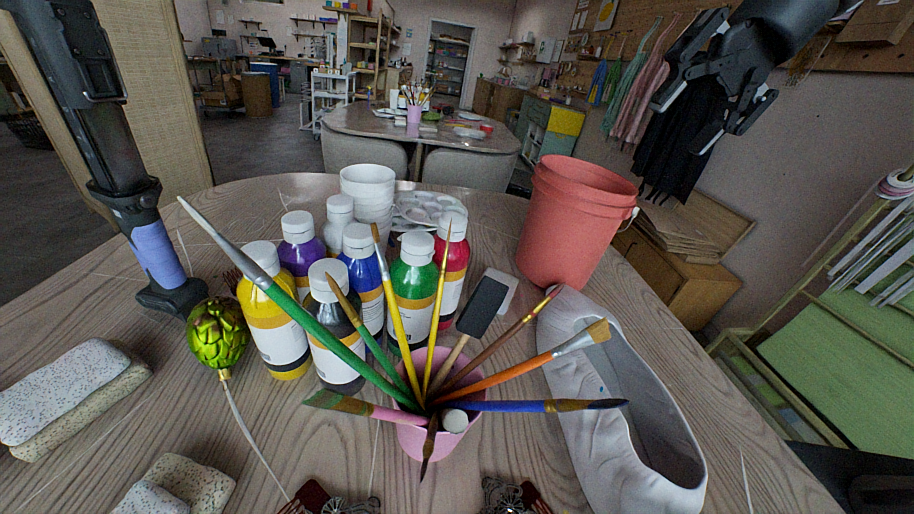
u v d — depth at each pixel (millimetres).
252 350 307
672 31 1865
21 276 1045
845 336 866
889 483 306
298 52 6390
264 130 3507
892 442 707
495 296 237
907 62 795
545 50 4037
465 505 221
